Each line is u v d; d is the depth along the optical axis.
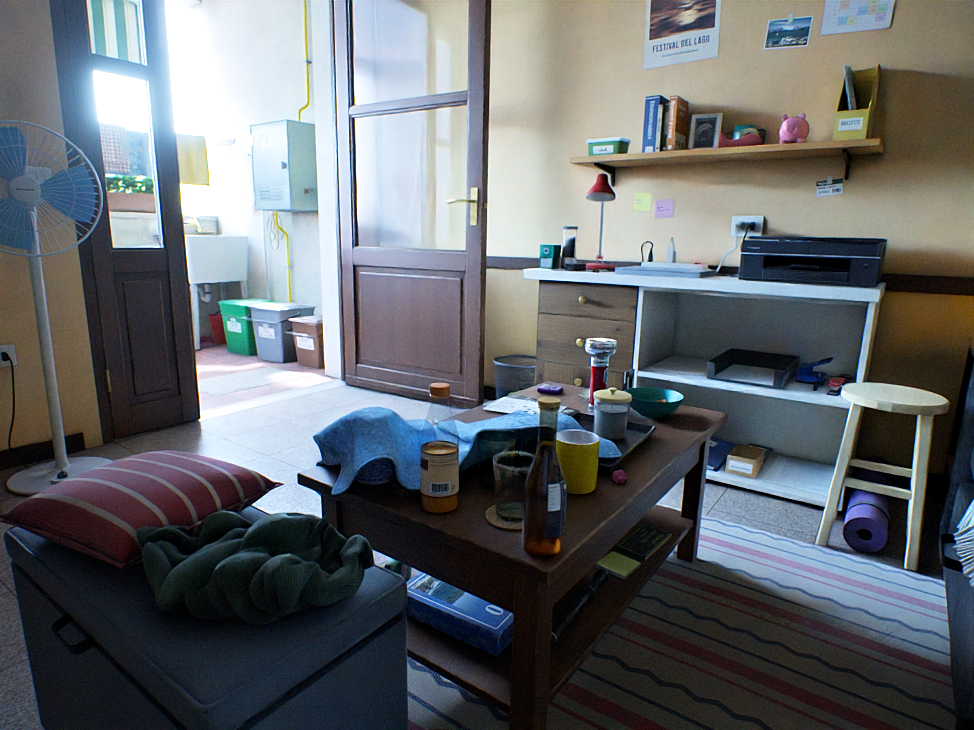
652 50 2.402
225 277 4.434
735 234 2.237
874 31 1.968
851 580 1.530
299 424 2.722
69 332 2.254
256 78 4.232
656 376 2.192
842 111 1.889
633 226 2.576
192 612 0.700
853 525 1.678
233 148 4.533
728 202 2.332
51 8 2.059
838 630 1.329
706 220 2.393
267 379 3.523
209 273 4.326
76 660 0.819
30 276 2.126
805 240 1.884
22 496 1.927
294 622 0.727
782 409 2.321
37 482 1.976
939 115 1.906
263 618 0.698
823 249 1.826
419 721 1.061
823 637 1.305
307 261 4.231
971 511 1.126
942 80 1.886
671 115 2.241
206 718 0.596
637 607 1.405
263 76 4.182
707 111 2.321
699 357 2.480
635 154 2.289
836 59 2.044
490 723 1.060
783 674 1.191
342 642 0.735
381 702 0.820
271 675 0.652
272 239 4.431
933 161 1.935
